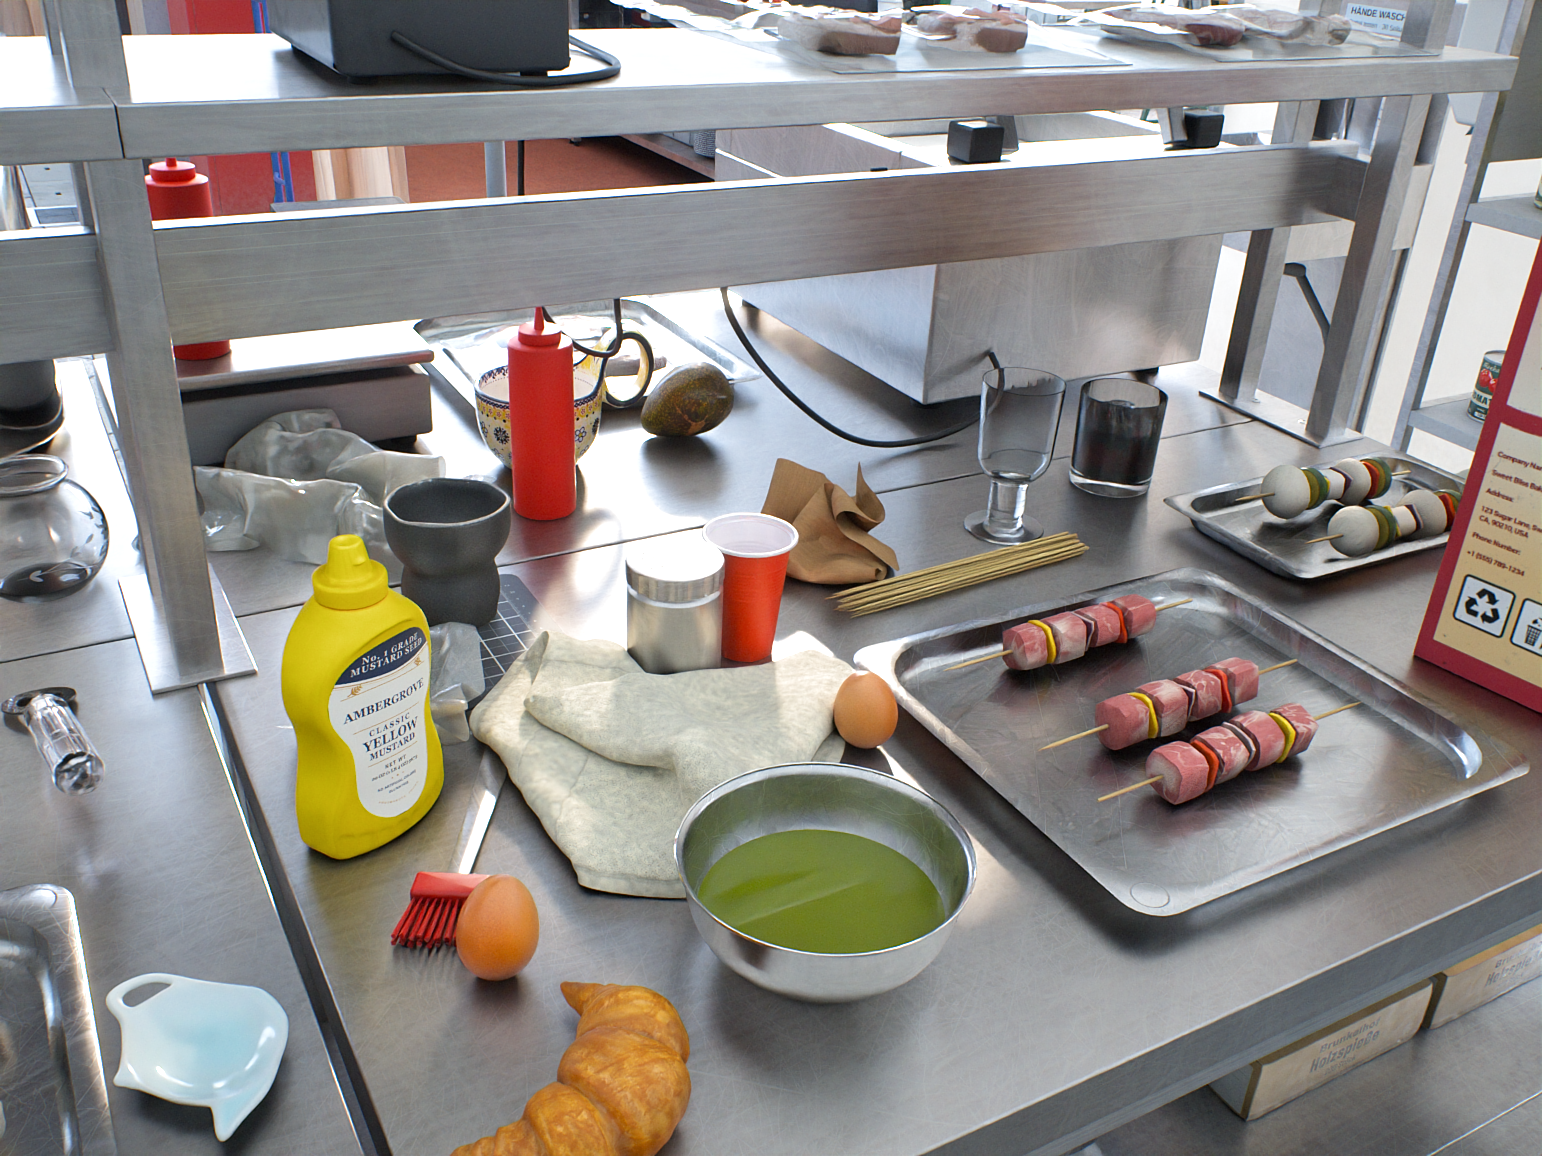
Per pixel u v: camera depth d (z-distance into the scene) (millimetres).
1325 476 1313
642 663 978
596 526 1232
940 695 1011
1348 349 1453
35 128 740
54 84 797
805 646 1065
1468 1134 1160
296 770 895
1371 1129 1158
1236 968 776
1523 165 2918
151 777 881
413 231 991
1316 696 1035
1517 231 2393
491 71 871
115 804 856
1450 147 3055
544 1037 707
